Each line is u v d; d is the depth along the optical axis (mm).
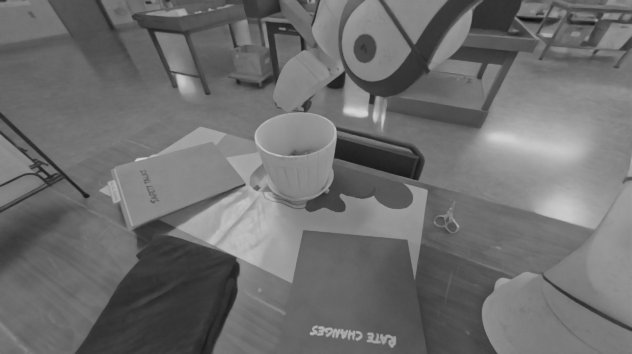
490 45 1856
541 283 320
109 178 685
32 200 622
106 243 525
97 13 5709
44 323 408
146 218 526
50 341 388
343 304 421
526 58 4069
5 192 513
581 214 1534
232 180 657
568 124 2394
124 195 564
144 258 477
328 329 393
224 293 429
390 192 638
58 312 421
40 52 4448
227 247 515
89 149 2094
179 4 7164
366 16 191
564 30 3737
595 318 252
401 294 433
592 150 2059
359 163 799
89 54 4337
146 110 2654
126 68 3740
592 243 261
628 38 3494
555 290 293
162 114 2582
